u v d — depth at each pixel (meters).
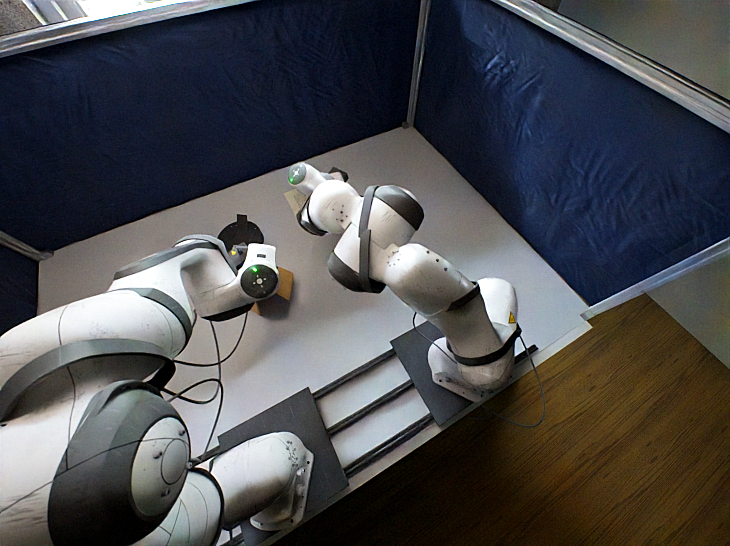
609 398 1.536
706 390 1.555
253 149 1.194
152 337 0.287
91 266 1.071
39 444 0.178
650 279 0.753
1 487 0.161
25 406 0.202
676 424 1.473
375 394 0.860
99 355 0.224
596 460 1.396
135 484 0.182
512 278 1.056
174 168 1.094
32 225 0.998
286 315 0.981
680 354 1.653
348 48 1.053
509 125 0.975
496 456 1.405
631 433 1.453
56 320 0.227
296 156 1.329
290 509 0.654
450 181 1.299
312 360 0.907
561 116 0.809
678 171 0.630
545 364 1.624
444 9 1.003
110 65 0.775
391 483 1.350
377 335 0.948
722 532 1.254
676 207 0.661
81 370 0.220
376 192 0.478
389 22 1.051
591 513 1.294
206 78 0.911
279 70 1.000
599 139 0.749
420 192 1.265
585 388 1.561
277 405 0.819
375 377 0.883
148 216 1.302
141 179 1.063
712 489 1.334
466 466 1.385
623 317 1.765
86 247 1.113
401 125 1.489
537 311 0.993
